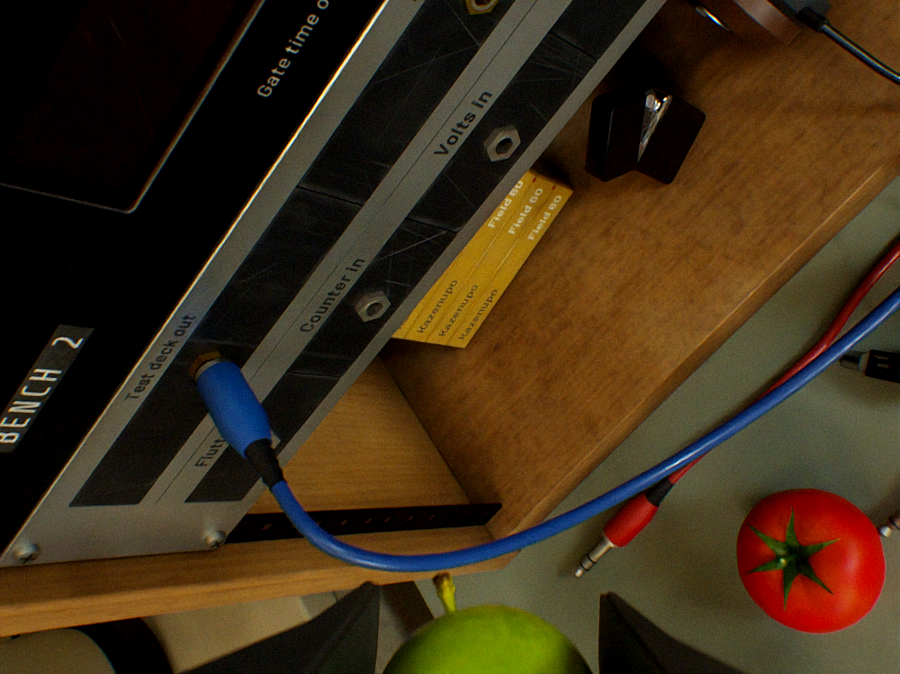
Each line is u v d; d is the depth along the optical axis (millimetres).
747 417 327
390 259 315
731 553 469
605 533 497
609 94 437
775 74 459
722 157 471
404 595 676
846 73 438
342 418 527
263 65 236
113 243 253
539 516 529
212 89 234
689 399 491
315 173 271
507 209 500
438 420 567
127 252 258
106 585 355
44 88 217
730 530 470
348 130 265
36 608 335
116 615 366
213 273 279
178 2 218
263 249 282
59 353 272
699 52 486
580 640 516
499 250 519
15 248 239
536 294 532
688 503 485
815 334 455
